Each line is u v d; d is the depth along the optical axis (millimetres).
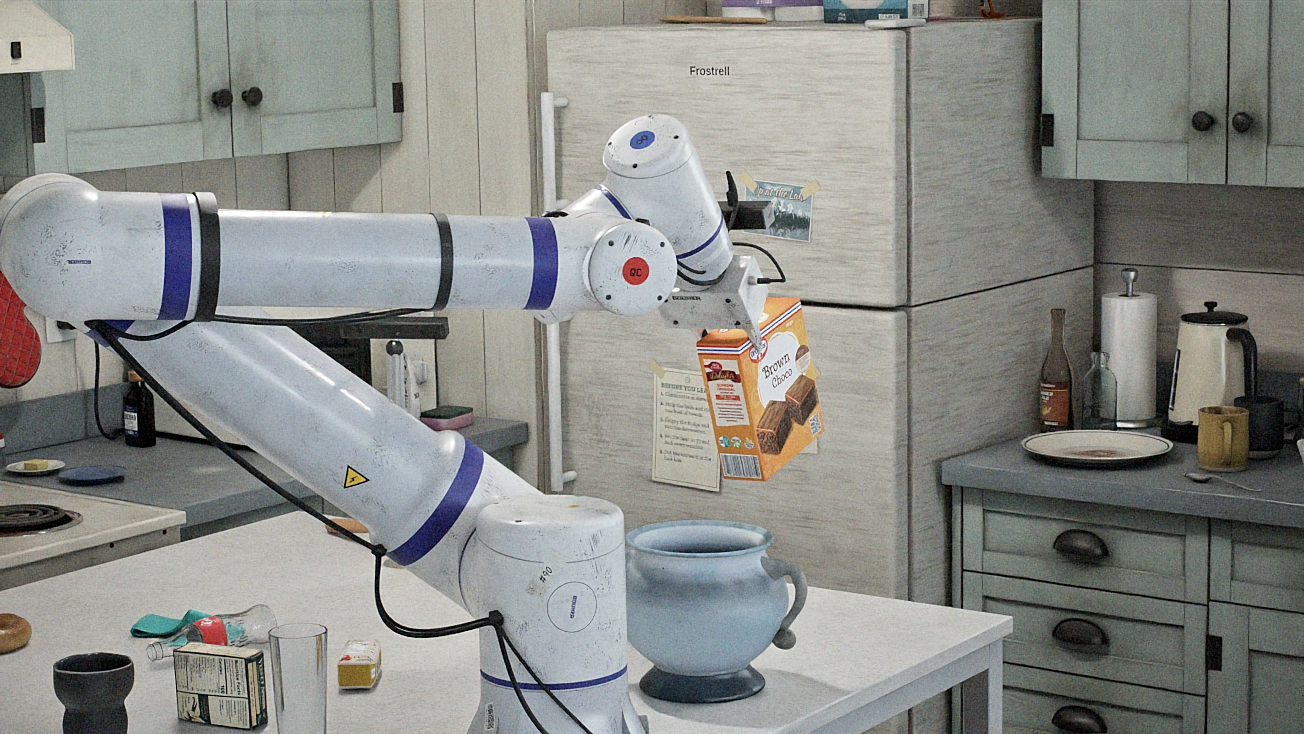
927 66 4189
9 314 4367
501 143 4691
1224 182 4244
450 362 4844
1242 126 4177
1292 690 4000
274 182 5017
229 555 3771
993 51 4364
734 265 2900
